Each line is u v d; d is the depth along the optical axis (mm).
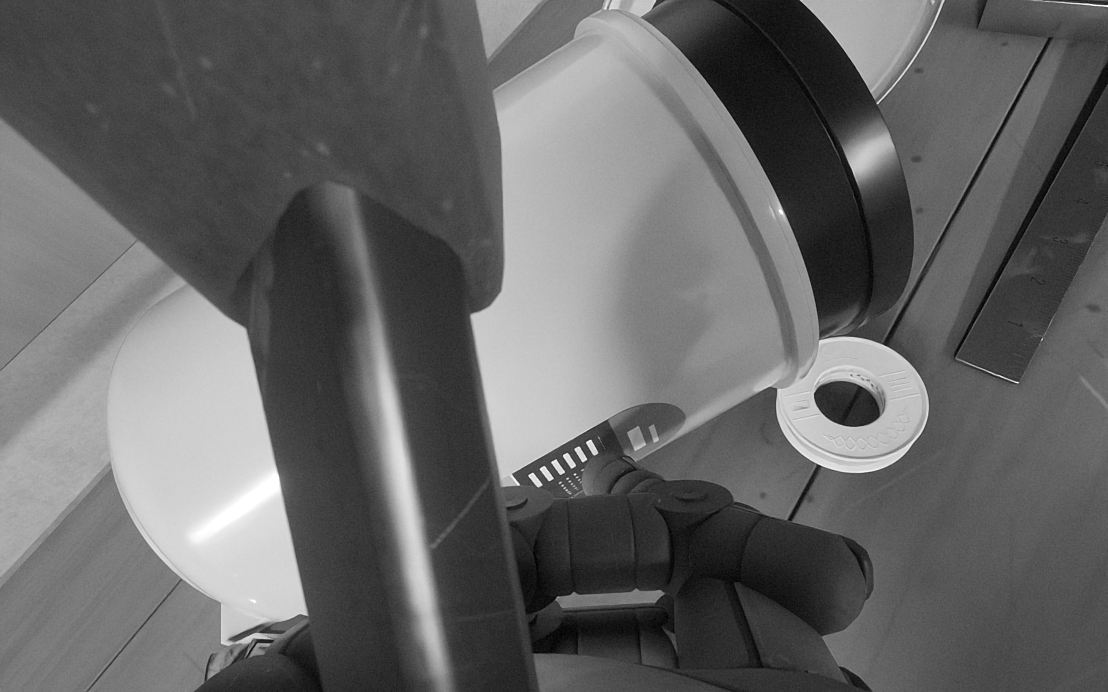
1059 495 210
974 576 206
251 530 161
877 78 290
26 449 359
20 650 329
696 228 150
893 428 224
